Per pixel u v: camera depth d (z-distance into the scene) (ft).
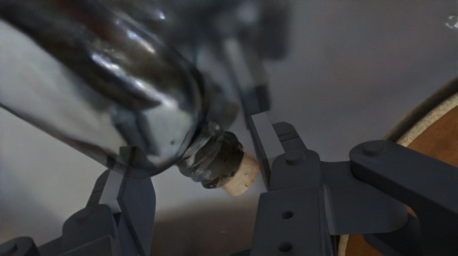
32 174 0.531
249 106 0.528
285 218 0.276
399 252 0.332
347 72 0.525
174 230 0.611
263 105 0.530
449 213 0.265
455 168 0.300
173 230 0.611
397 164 0.322
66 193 0.552
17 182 0.533
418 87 0.551
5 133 0.498
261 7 0.469
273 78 0.514
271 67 0.506
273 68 0.507
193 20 0.465
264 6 0.469
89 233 0.342
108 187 0.415
